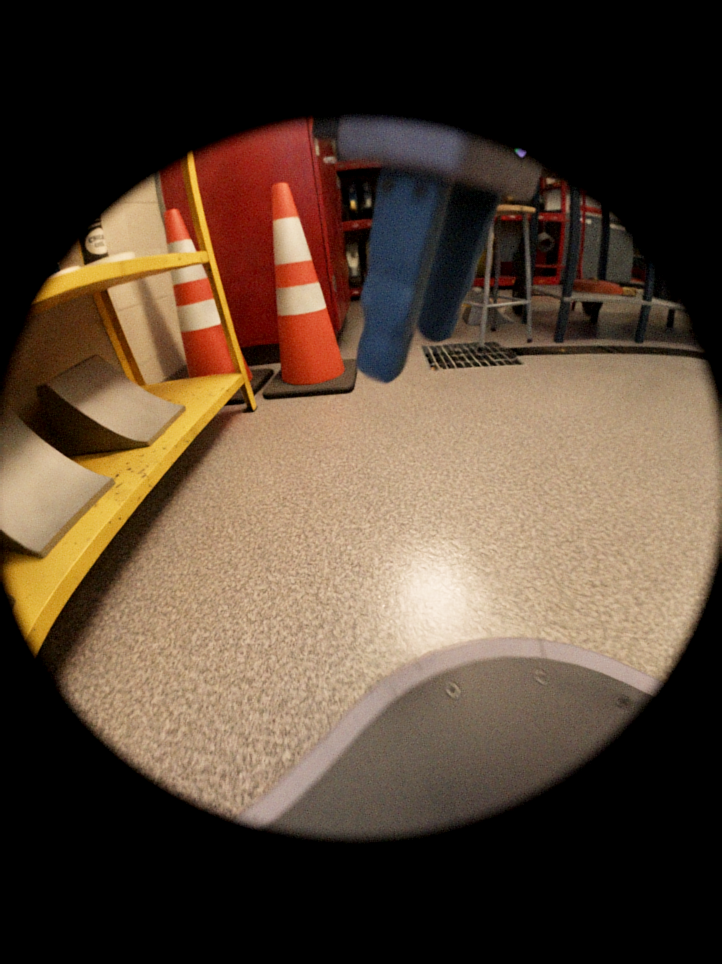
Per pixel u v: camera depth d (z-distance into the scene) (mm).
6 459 474
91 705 381
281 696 394
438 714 155
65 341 814
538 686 158
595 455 732
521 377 1155
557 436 815
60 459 556
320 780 135
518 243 3195
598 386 1044
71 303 819
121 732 354
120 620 501
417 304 124
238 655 444
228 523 676
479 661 174
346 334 1974
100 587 562
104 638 474
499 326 1811
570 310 2109
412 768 136
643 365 1184
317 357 1184
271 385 1272
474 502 650
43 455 535
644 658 364
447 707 157
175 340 1368
